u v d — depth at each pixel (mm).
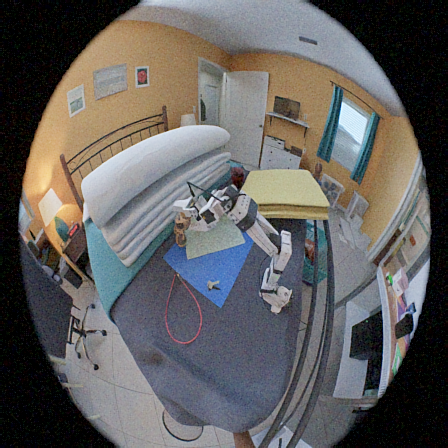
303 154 2131
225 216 627
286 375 225
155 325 328
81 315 593
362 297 853
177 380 212
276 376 232
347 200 1905
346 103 948
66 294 310
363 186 1462
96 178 263
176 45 684
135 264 448
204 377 233
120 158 359
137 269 438
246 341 324
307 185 563
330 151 1655
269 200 557
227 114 2415
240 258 519
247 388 219
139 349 245
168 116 1338
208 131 666
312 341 729
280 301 361
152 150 415
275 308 375
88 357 332
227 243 561
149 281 427
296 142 2082
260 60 1332
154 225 508
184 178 583
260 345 313
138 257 469
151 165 393
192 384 204
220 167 864
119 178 305
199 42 861
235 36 795
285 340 313
